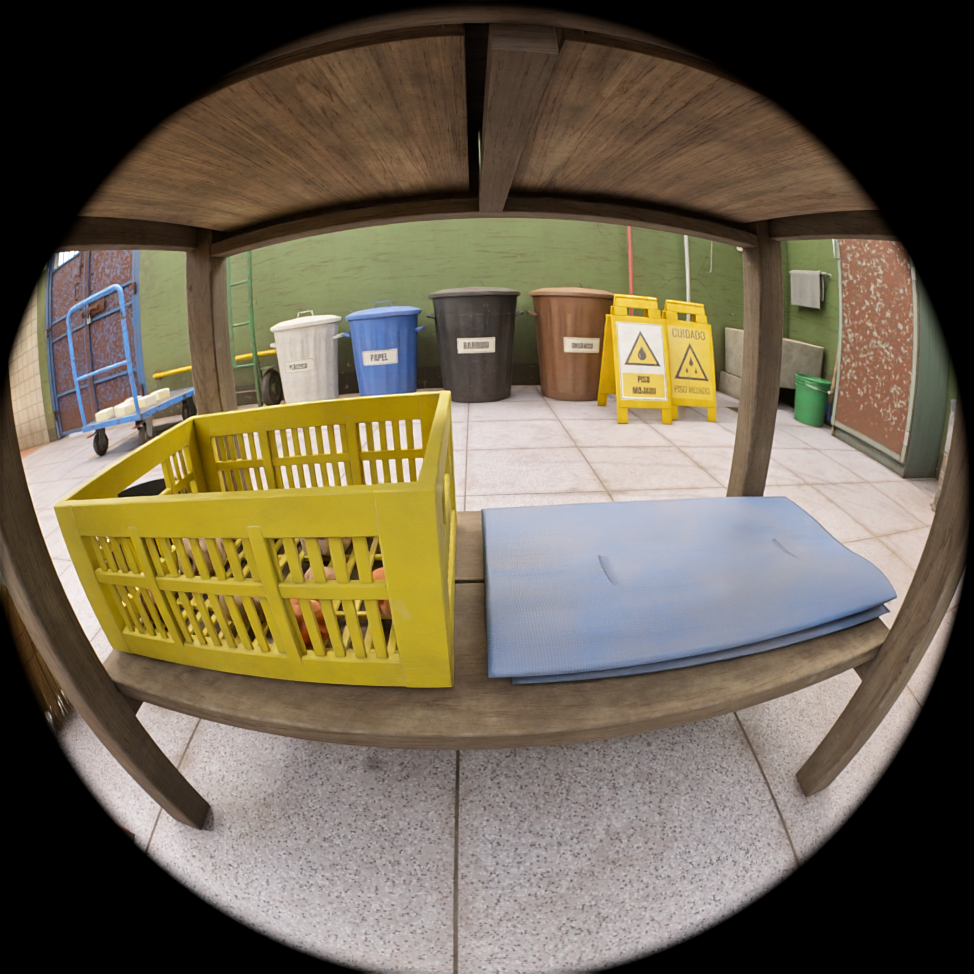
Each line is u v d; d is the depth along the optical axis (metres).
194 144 0.179
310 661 0.311
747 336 0.558
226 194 0.316
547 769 0.484
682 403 1.988
